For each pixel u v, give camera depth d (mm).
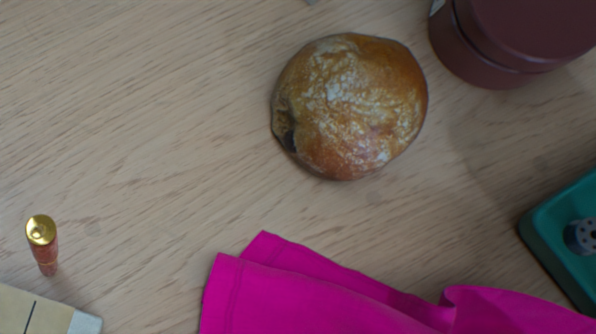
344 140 360
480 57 390
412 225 399
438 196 403
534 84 417
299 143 383
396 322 324
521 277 393
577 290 375
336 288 348
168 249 396
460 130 411
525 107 414
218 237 397
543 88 416
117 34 423
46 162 406
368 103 351
